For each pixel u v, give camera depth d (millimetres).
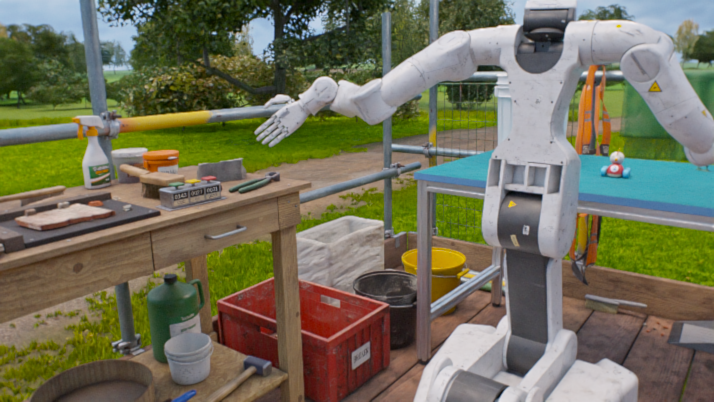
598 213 1700
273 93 31613
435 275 2617
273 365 2120
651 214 1613
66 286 1163
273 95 31621
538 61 1335
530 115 1350
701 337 2414
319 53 25629
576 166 1358
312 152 24530
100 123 1694
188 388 1732
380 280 2586
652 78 1210
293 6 33694
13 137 1574
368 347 2106
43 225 1192
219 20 24576
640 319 2612
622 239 11778
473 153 3052
